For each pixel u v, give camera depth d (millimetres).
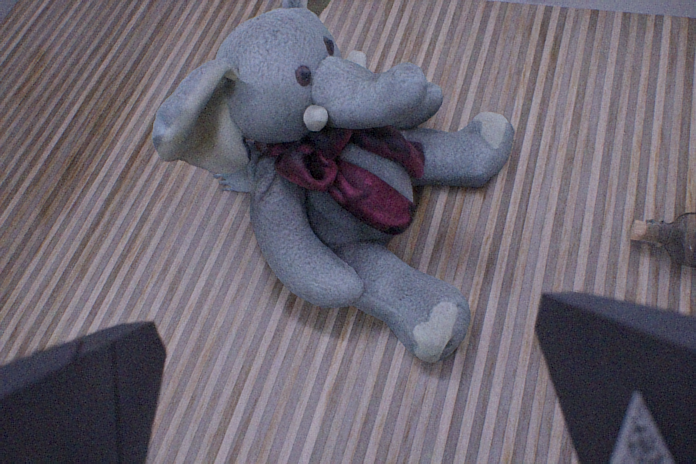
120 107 651
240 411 466
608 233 498
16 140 648
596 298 101
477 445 430
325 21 673
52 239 575
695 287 465
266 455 447
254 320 503
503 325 471
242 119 400
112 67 685
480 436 433
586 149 541
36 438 69
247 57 384
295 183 432
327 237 470
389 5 672
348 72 399
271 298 511
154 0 735
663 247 485
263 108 392
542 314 112
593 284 478
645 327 75
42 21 745
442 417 443
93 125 643
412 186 533
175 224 563
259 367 482
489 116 508
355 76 398
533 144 552
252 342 493
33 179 616
